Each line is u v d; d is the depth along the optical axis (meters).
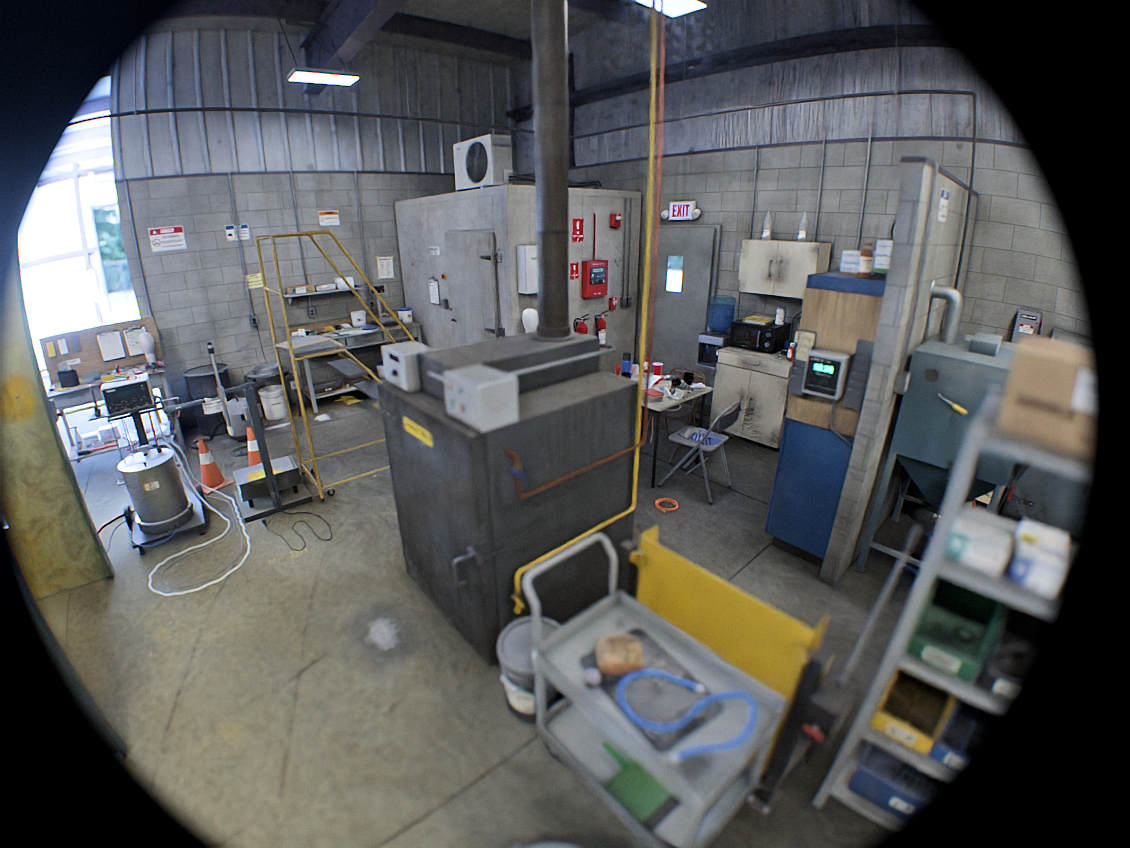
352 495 3.979
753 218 4.691
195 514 3.490
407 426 2.400
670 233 5.371
